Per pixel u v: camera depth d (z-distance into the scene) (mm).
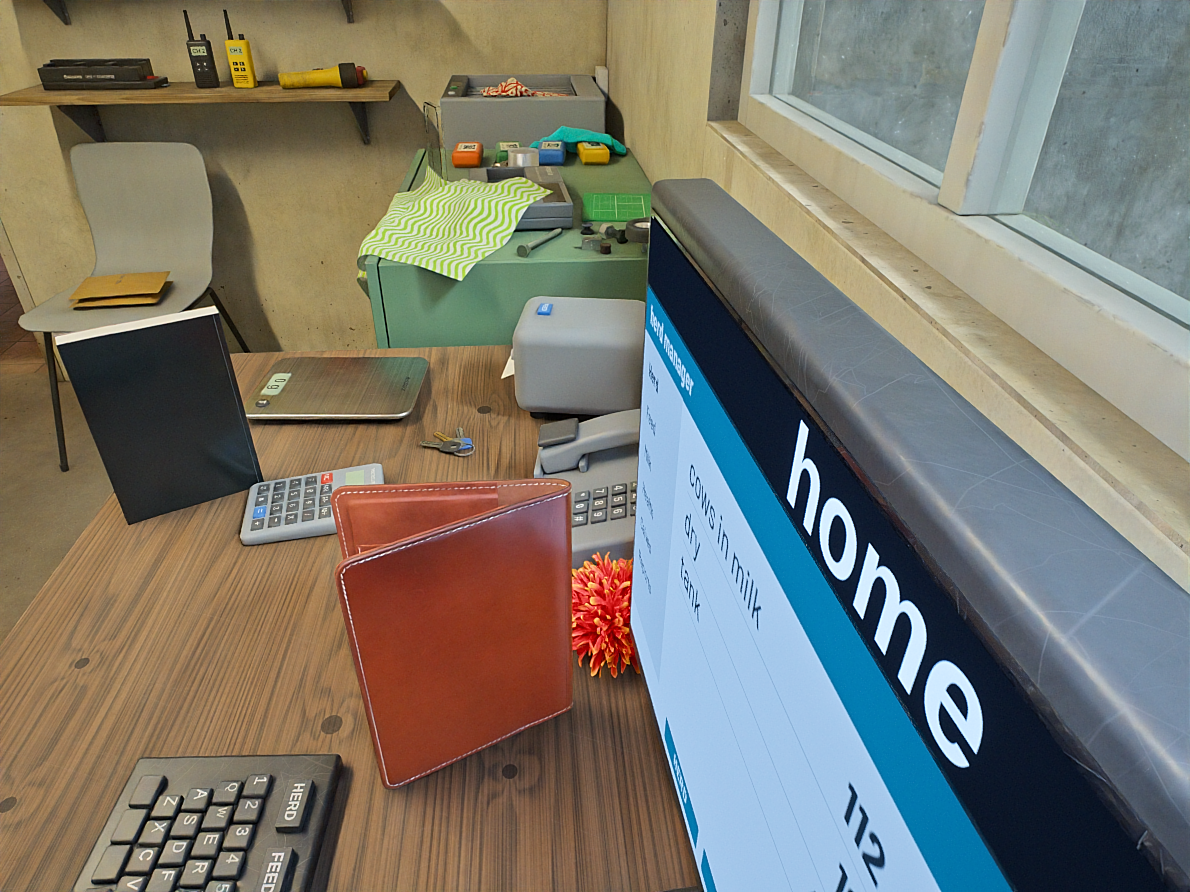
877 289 585
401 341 1218
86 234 2399
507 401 1051
